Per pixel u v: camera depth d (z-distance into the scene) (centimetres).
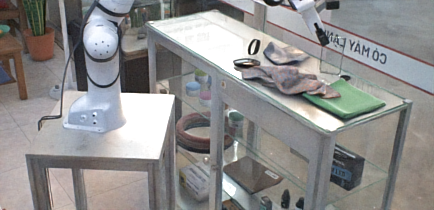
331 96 185.7
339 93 187.4
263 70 201.9
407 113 188.5
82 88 368.4
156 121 197.3
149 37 254.4
